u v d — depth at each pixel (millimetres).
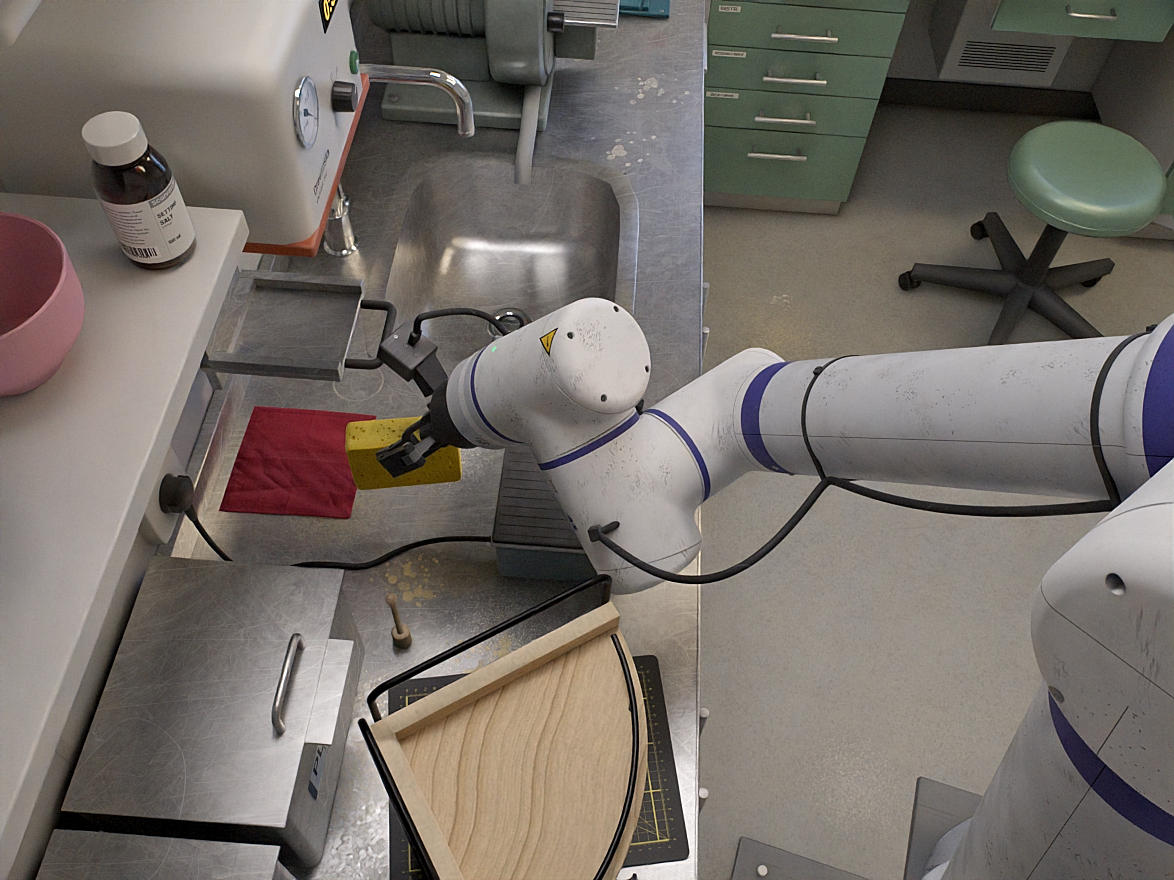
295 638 913
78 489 586
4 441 603
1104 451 554
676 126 1673
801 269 2756
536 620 1157
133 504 587
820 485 791
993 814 565
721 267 2748
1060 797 477
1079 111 3167
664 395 1351
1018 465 613
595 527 854
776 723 2026
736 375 897
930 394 668
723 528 2279
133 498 586
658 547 863
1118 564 353
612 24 1603
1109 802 443
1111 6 2256
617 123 1671
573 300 1640
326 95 785
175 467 1016
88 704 911
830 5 2300
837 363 786
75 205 719
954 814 1124
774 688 2067
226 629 949
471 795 705
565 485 863
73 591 549
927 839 1108
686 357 1390
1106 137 2342
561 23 1516
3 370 572
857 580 2217
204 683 918
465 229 1682
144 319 661
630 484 854
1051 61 2752
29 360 579
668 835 1024
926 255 2806
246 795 863
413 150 1613
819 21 2334
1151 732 378
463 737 727
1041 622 398
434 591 1173
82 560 560
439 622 1151
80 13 682
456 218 1665
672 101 1710
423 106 1630
